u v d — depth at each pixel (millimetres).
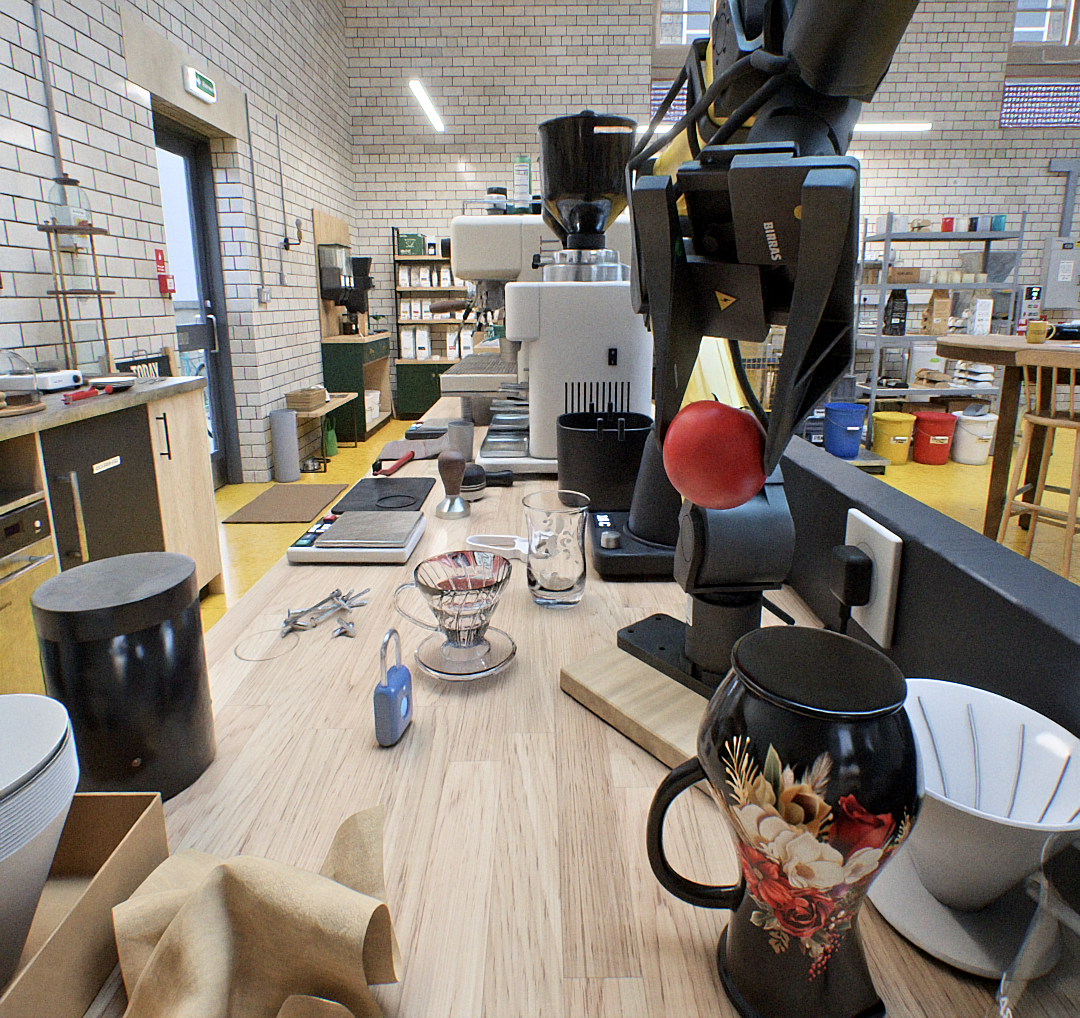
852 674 292
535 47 7499
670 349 364
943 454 5635
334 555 861
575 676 568
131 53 3530
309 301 6254
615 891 387
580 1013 321
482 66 7537
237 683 600
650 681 560
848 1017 310
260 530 4183
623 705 527
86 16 3185
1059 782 359
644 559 802
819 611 707
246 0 4933
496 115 7642
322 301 6552
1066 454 6019
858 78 338
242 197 4853
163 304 3827
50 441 2122
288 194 5743
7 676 1932
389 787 471
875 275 8017
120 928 316
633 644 598
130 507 2535
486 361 2137
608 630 691
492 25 7452
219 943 294
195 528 3012
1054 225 7907
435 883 393
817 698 275
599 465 1041
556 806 452
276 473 5284
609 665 585
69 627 415
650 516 832
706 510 493
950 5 7426
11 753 356
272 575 836
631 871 400
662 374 363
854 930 306
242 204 4857
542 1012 322
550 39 7483
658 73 7603
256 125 5099
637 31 7469
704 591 527
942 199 7843
